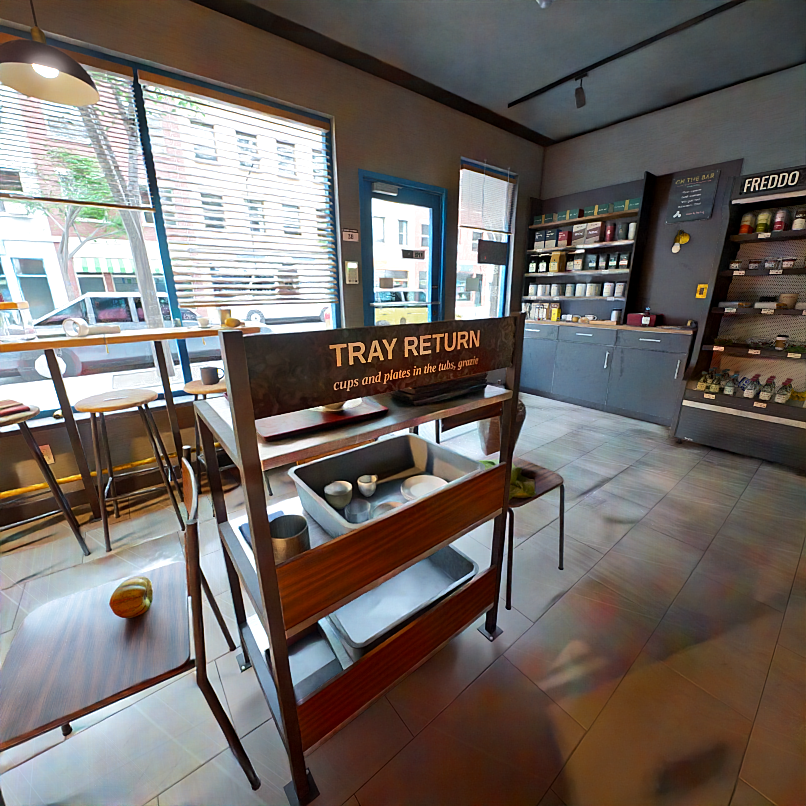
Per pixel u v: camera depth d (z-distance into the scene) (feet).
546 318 14.031
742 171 9.289
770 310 8.204
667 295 11.098
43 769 3.055
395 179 9.746
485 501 3.542
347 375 2.266
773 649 4.054
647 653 4.062
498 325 3.077
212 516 6.710
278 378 1.995
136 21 5.992
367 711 3.528
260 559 2.155
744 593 4.838
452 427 5.288
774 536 5.959
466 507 3.363
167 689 3.726
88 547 5.877
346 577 2.625
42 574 5.288
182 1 6.286
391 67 8.420
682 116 10.008
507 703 3.583
